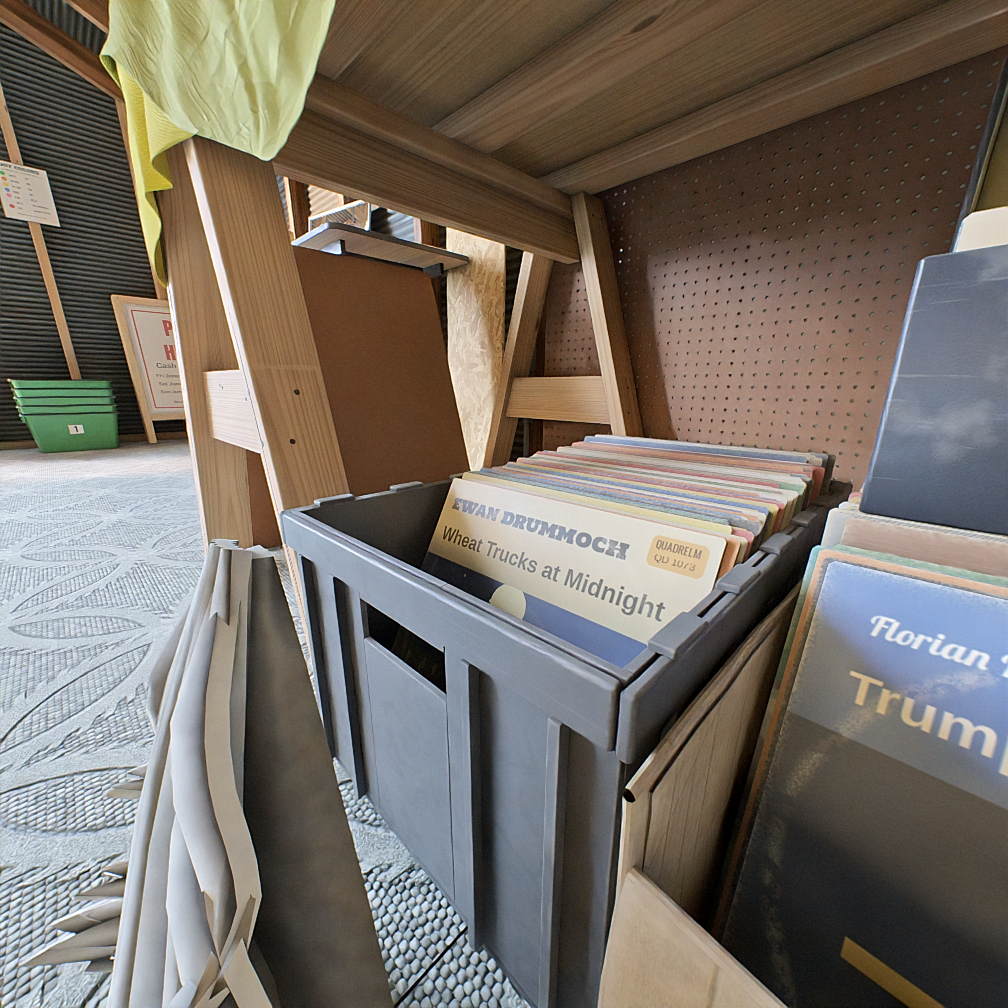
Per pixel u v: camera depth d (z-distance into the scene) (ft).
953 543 0.831
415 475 4.654
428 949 1.068
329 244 4.357
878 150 2.494
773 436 3.126
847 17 2.013
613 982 0.597
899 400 0.873
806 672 0.860
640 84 2.435
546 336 4.349
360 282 4.407
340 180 2.397
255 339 1.760
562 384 4.026
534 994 0.938
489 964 1.041
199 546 3.689
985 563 0.804
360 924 0.565
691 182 3.182
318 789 0.557
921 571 0.813
